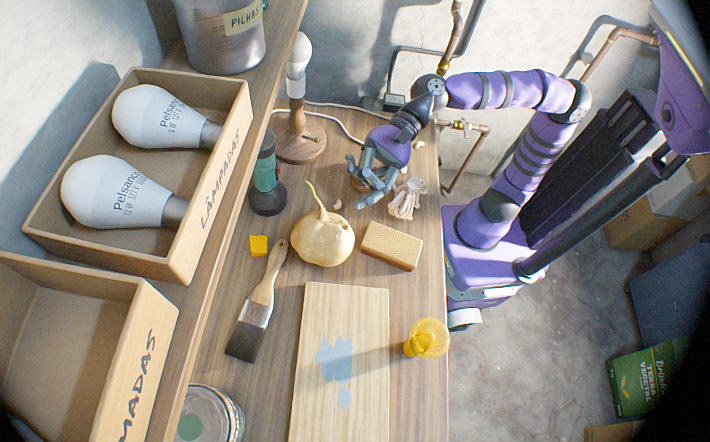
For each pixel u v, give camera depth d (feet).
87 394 0.699
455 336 4.604
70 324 0.783
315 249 1.938
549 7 3.657
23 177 0.801
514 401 4.139
